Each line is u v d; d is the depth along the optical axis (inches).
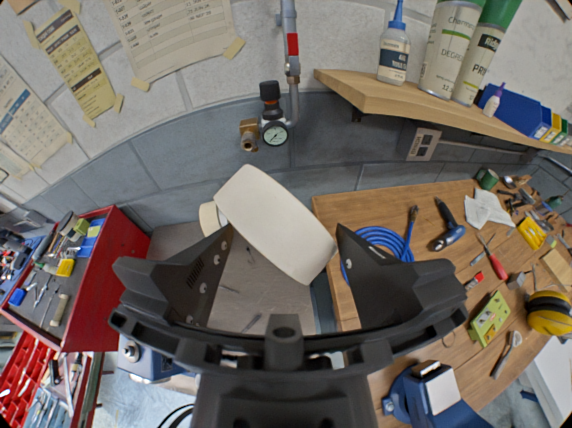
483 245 12.83
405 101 4.88
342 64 9.45
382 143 15.54
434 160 17.58
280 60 9.15
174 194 17.95
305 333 12.95
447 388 4.09
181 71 8.35
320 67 9.71
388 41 5.02
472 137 13.84
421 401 4.33
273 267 17.33
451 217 15.07
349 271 4.01
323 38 7.83
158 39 5.80
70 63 4.08
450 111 4.99
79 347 5.74
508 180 18.81
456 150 15.92
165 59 7.14
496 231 13.40
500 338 6.05
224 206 4.31
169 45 6.43
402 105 5.03
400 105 5.04
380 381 7.70
